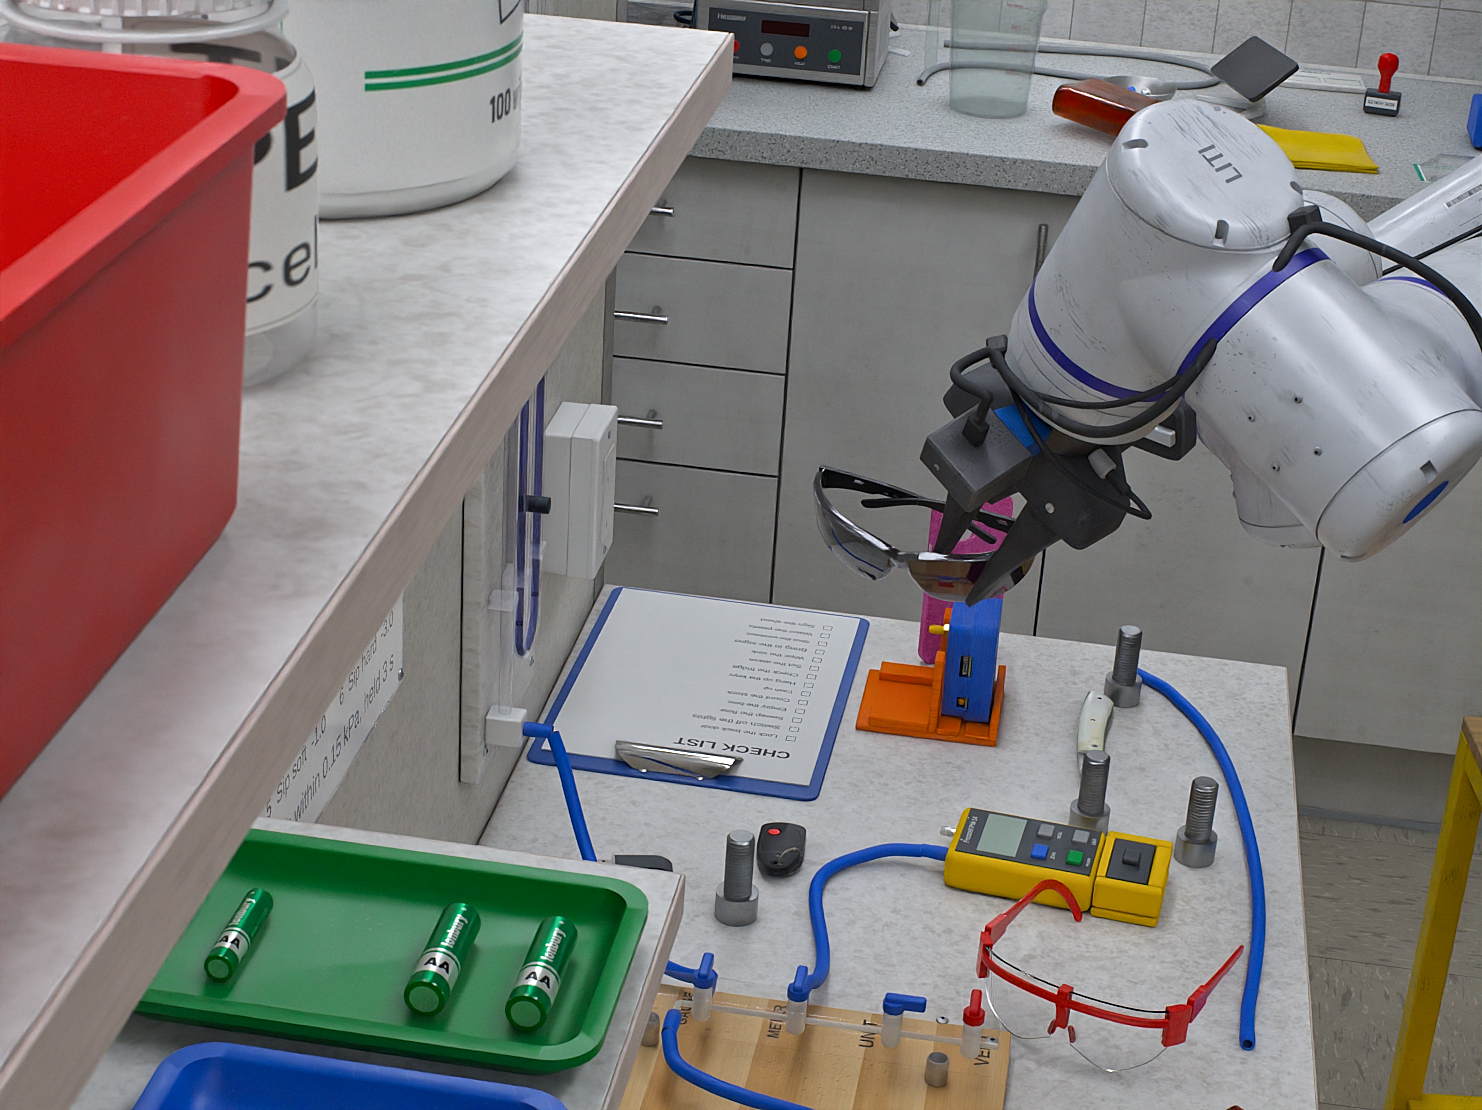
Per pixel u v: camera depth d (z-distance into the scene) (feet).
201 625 1.389
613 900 2.956
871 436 10.869
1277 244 4.111
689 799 6.420
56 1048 1.074
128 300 1.243
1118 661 6.970
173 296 1.308
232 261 1.394
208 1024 2.738
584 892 2.963
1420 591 10.771
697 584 11.280
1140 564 10.918
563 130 2.299
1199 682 7.160
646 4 12.094
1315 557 10.782
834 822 6.361
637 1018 2.827
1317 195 5.757
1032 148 10.286
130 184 1.225
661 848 6.203
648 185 2.262
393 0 1.962
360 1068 2.624
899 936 5.917
